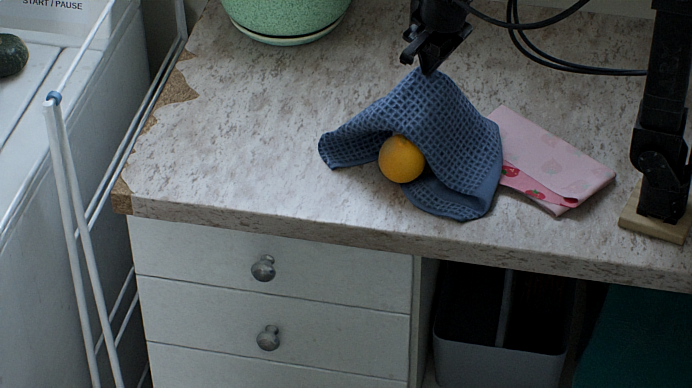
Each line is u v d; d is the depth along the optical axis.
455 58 2.047
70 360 2.043
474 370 2.051
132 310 2.148
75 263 1.930
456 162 1.806
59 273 1.952
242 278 1.923
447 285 2.145
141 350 2.394
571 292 2.138
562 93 1.982
